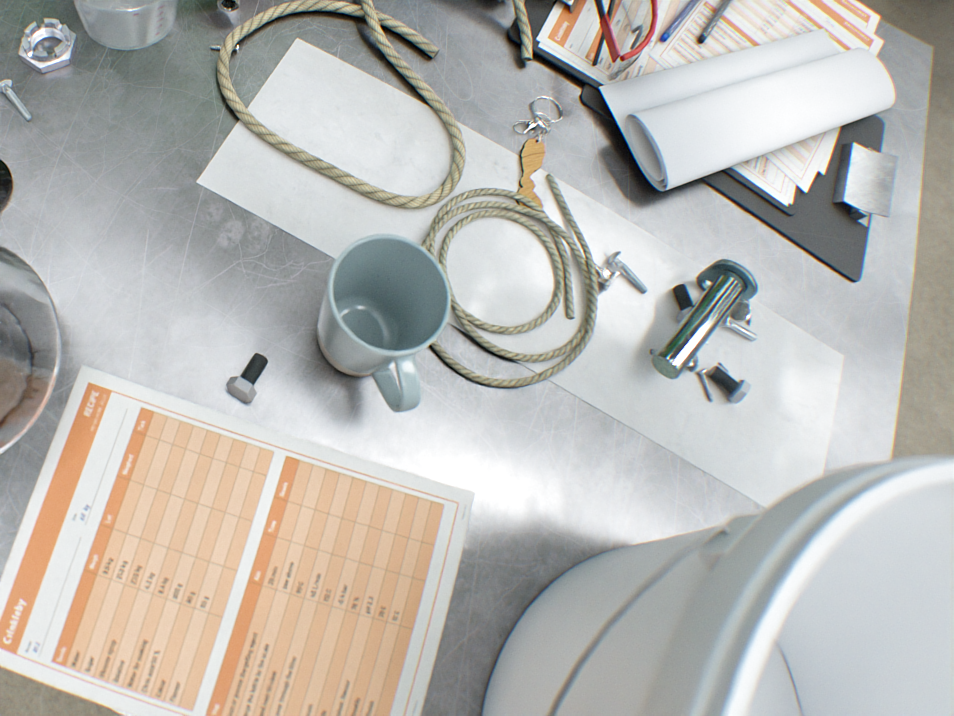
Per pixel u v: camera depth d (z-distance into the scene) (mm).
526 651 398
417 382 417
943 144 1873
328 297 421
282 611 440
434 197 546
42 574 436
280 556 453
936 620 339
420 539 463
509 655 420
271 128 568
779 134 581
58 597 432
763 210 582
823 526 227
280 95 580
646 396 511
